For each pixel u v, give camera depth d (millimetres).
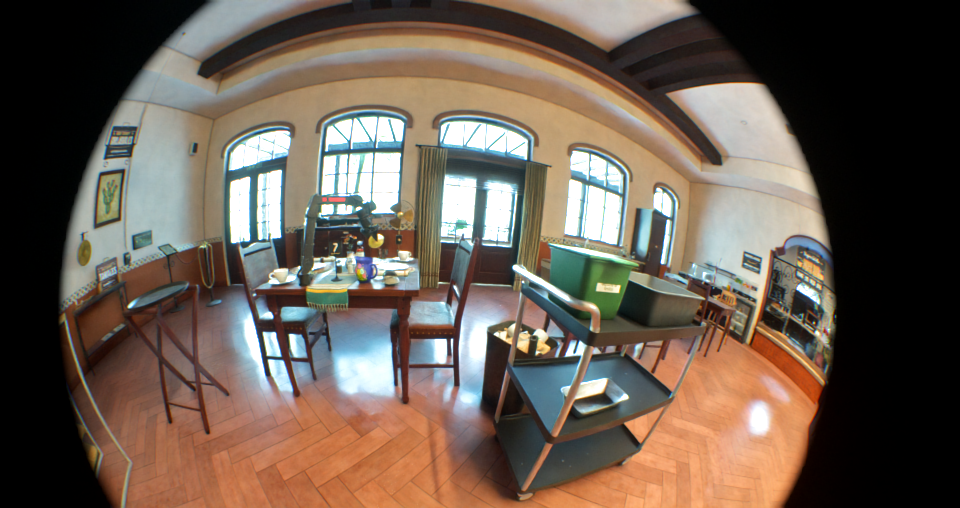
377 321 2538
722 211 2767
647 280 912
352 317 2583
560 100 2784
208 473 583
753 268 2066
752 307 1994
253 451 843
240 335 1893
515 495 812
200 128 1795
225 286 3377
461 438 1196
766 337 1638
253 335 1939
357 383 1555
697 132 1794
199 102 1249
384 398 1450
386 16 1231
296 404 1258
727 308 1684
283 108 2439
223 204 2879
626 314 678
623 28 760
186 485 432
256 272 1313
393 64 2217
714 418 992
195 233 2647
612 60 1401
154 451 429
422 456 1065
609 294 592
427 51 1932
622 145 3285
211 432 819
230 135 2342
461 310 1426
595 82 2116
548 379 925
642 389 820
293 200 3125
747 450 505
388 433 1185
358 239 3068
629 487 769
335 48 1640
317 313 1557
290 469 832
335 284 1124
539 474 824
